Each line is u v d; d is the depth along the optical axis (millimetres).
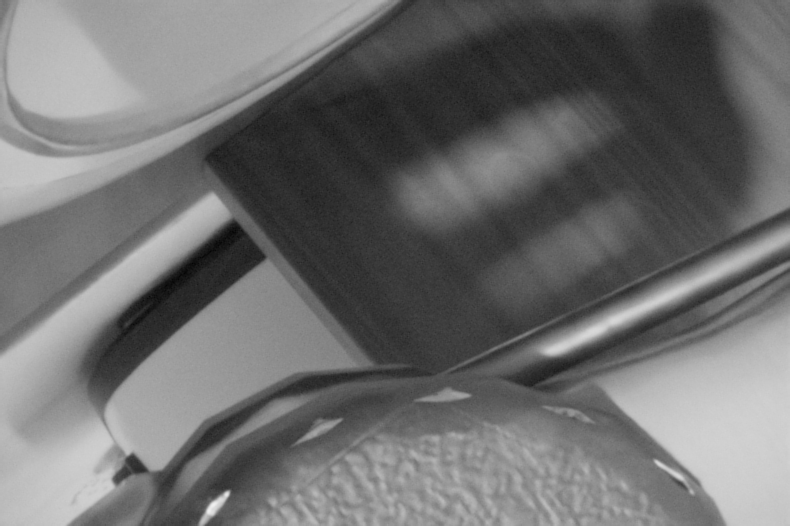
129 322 564
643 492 59
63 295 503
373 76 457
